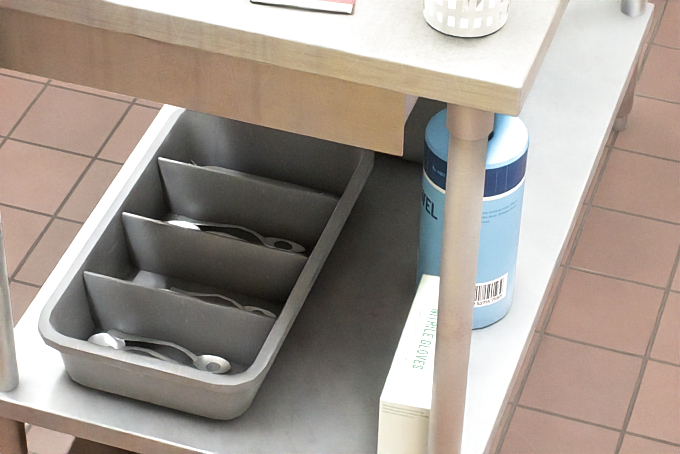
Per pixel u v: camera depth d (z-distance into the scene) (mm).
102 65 2227
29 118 3369
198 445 2487
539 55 2015
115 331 2624
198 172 2761
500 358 2614
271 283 2665
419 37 2011
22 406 2537
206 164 2898
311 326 2654
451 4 2050
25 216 3176
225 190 2763
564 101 3041
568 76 3090
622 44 3157
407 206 2845
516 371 2616
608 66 3112
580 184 2890
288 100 2172
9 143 3316
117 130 3348
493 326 2660
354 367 2597
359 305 2686
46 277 3067
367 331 2648
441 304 2214
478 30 2006
